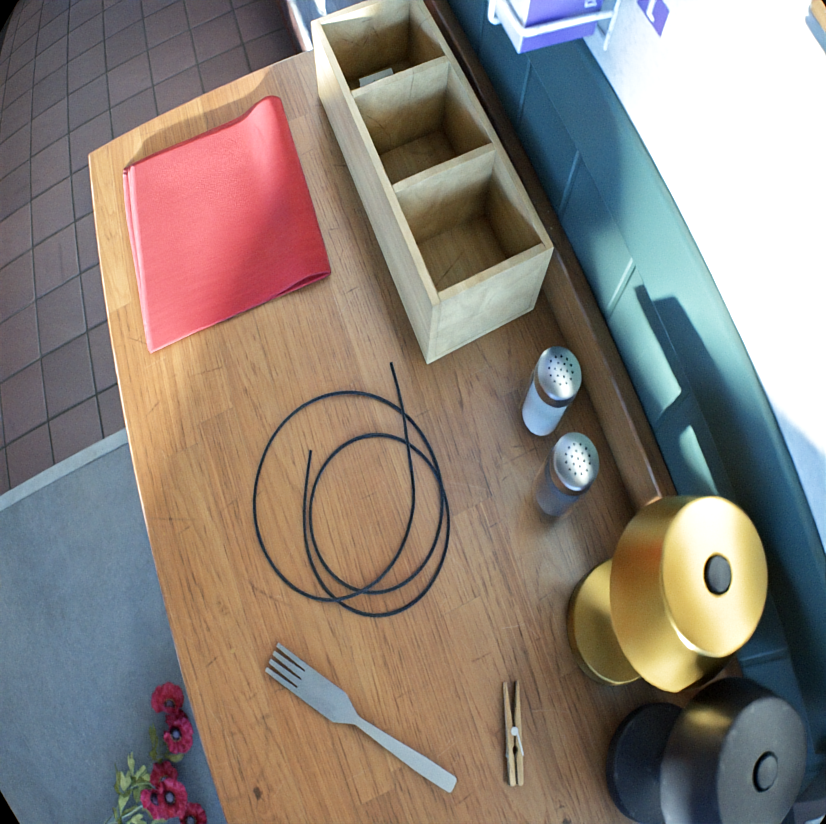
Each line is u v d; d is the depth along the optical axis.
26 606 1.374
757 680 0.465
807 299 0.321
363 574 0.559
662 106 0.400
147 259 0.633
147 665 1.362
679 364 0.477
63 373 1.555
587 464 0.507
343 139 0.656
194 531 0.562
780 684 0.431
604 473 0.594
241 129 0.684
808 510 0.361
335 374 0.611
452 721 0.526
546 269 0.580
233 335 0.618
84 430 1.514
